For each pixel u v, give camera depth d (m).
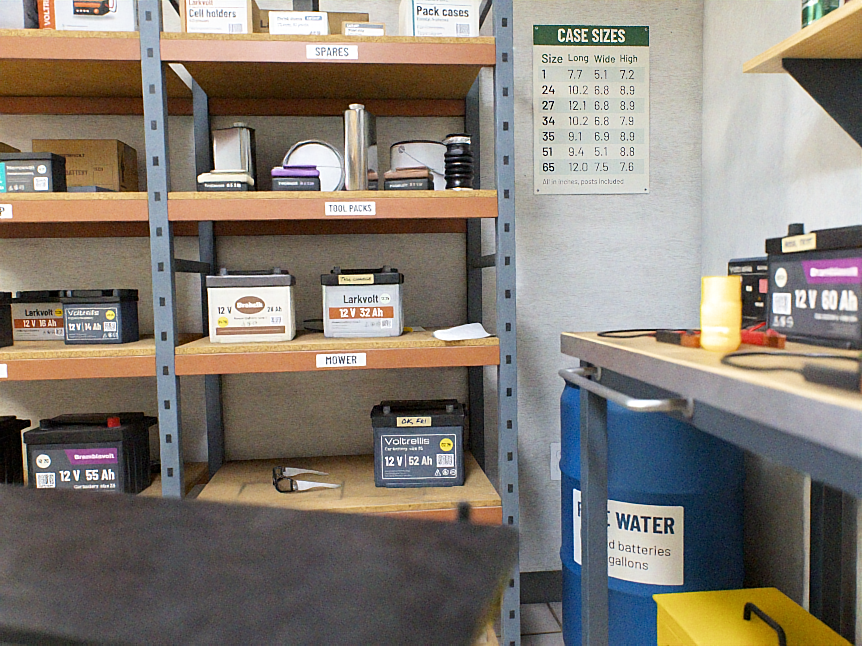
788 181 1.703
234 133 1.721
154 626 0.415
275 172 1.605
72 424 1.690
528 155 2.073
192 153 1.977
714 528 1.645
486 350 1.590
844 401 0.615
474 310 2.041
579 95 2.072
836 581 1.500
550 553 2.160
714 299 1.031
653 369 1.008
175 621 0.420
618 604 1.683
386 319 1.699
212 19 1.551
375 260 2.048
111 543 0.551
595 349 1.257
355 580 0.472
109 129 1.951
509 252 1.580
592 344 1.273
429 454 1.723
